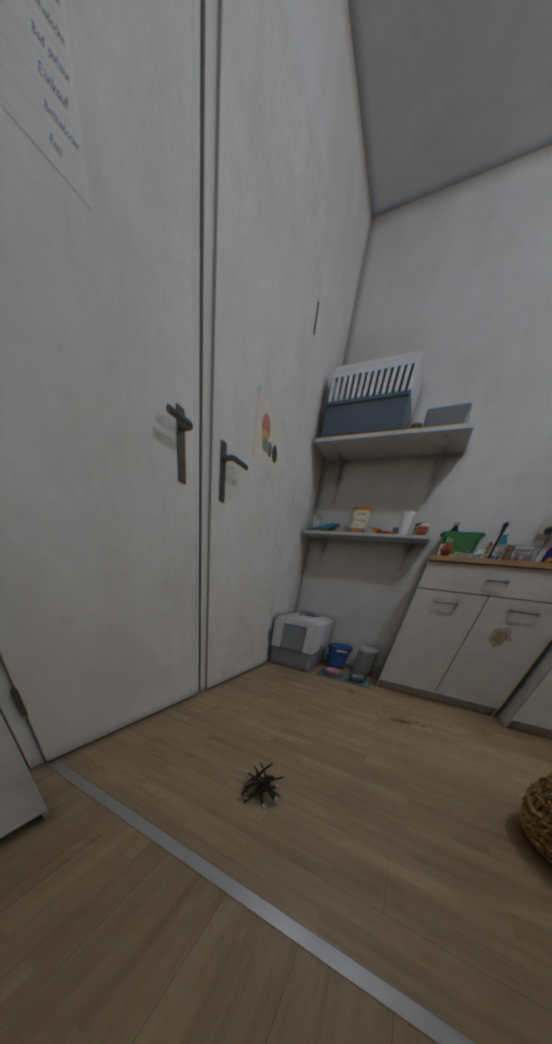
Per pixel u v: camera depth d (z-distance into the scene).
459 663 1.728
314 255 1.131
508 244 1.258
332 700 1.717
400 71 1.004
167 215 0.674
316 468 1.877
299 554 2.150
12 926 0.519
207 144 0.701
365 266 1.486
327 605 2.354
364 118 1.114
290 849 0.735
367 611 2.216
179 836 0.732
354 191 1.234
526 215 1.209
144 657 1.124
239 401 1.070
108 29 0.503
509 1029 0.470
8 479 0.602
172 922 0.554
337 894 0.642
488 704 1.744
